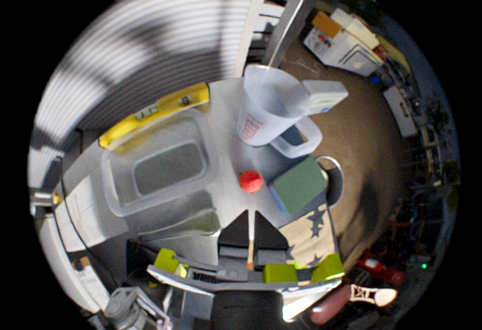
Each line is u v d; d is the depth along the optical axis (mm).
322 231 238
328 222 243
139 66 311
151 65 347
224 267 83
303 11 69
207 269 92
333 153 1307
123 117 515
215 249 199
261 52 846
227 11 229
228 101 234
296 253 222
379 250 1147
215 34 339
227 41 398
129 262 152
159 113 186
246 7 222
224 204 211
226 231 109
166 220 190
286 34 119
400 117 1947
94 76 173
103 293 101
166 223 189
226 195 213
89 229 141
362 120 1571
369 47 834
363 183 1379
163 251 93
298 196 201
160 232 185
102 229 153
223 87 237
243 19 288
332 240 240
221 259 89
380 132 1713
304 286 73
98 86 231
